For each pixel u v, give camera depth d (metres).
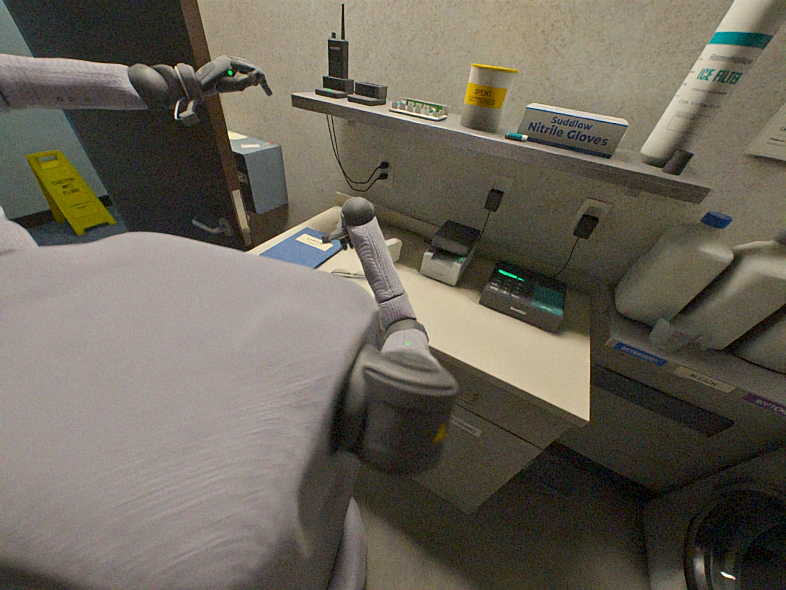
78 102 0.487
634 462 1.291
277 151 1.271
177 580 0.150
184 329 0.263
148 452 0.181
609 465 1.373
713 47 0.517
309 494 0.230
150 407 0.203
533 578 1.139
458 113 0.885
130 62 0.815
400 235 1.151
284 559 0.186
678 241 0.679
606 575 1.169
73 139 2.531
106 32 0.797
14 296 0.266
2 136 2.204
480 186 0.970
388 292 0.603
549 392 0.670
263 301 0.306
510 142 0.665
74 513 0.158
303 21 0.956
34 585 0.151
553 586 1.128
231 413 0.208
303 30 0.972
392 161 1.065
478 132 0.714
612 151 0.630
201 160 0.897
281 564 0.184
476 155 0.925
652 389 1.050
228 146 0.854
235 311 0.289
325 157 1.202
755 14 0.471
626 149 0.748
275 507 0.184
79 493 0.163
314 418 0.227
